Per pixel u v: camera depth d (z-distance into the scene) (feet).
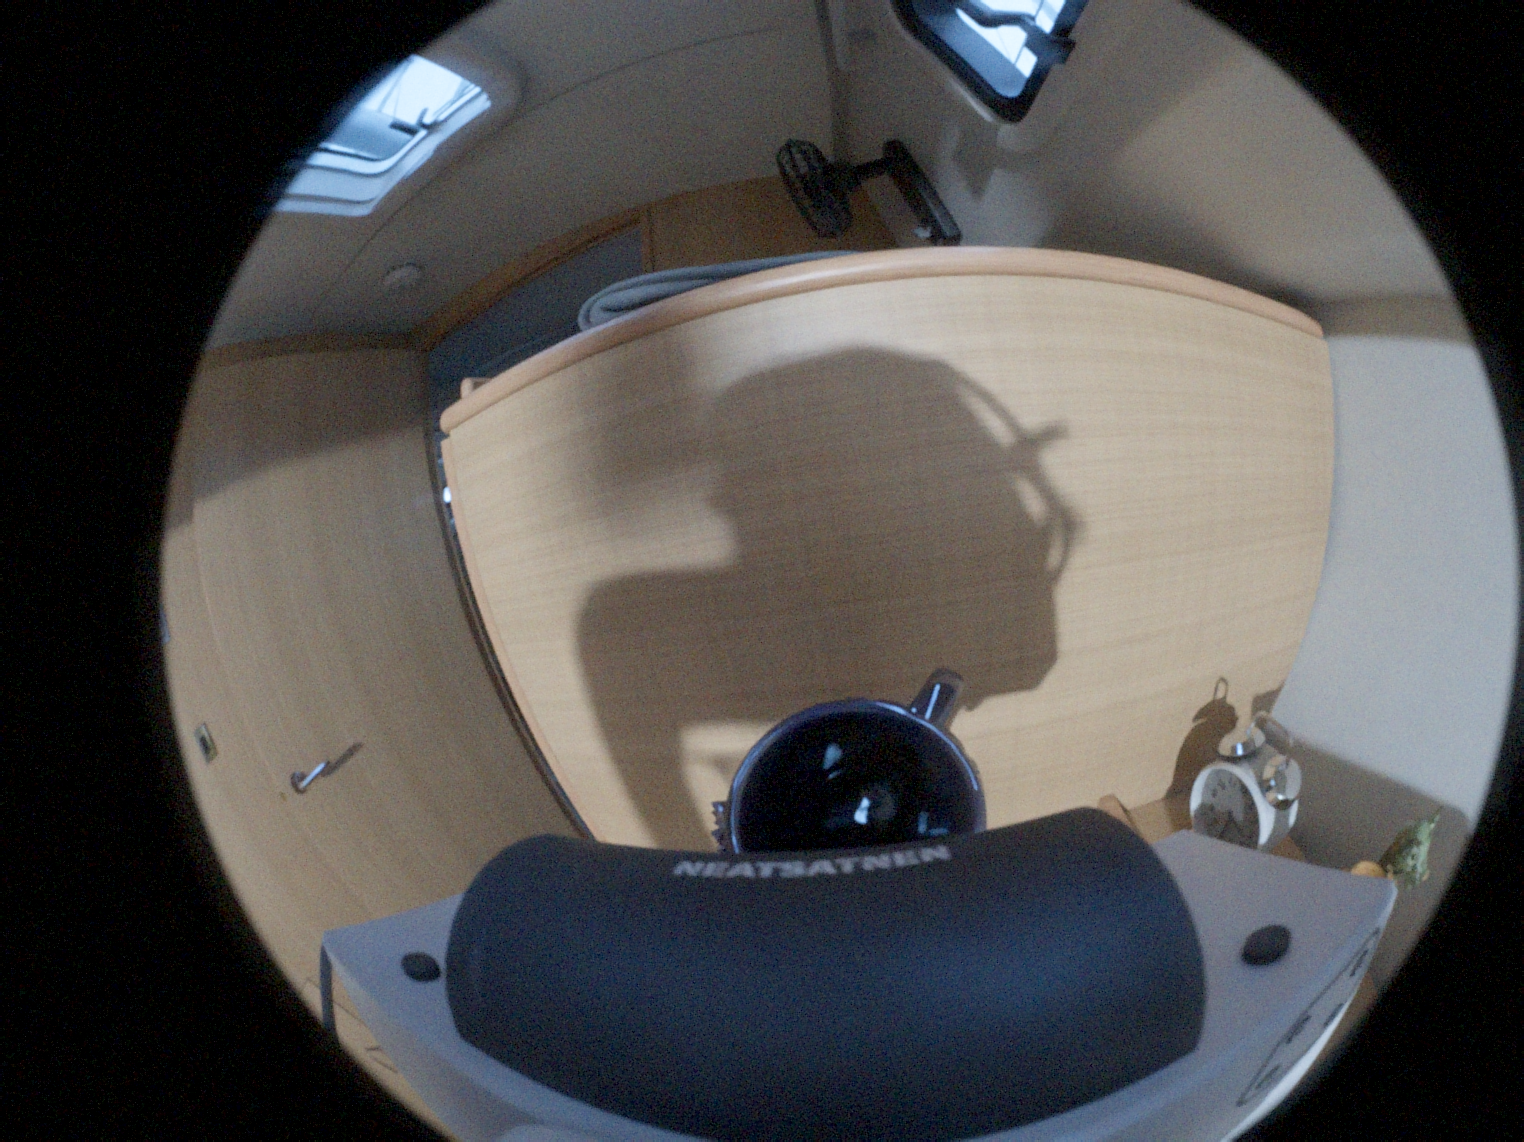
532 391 0.735
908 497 0.785
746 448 0.769
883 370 0.714
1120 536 0.782
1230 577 0.789
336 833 1.042
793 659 0.901
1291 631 0.823
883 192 1.758
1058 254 0.598
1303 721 0.759
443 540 2.852
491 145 0.764
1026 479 0.761
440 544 2.753
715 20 0.493
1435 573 0.269
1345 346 0.457
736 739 0.979
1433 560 0.276
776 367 0.719
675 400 0.743
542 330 3.889
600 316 1.095
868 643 0.881
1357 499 0.579
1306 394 0.603
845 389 0.728
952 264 0.628
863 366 0.713
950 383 0.714
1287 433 0.652
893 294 0.665
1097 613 0.837
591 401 0.744
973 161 0.884
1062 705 0.913
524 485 0.804
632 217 2.010
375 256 0.943
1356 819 0.401
